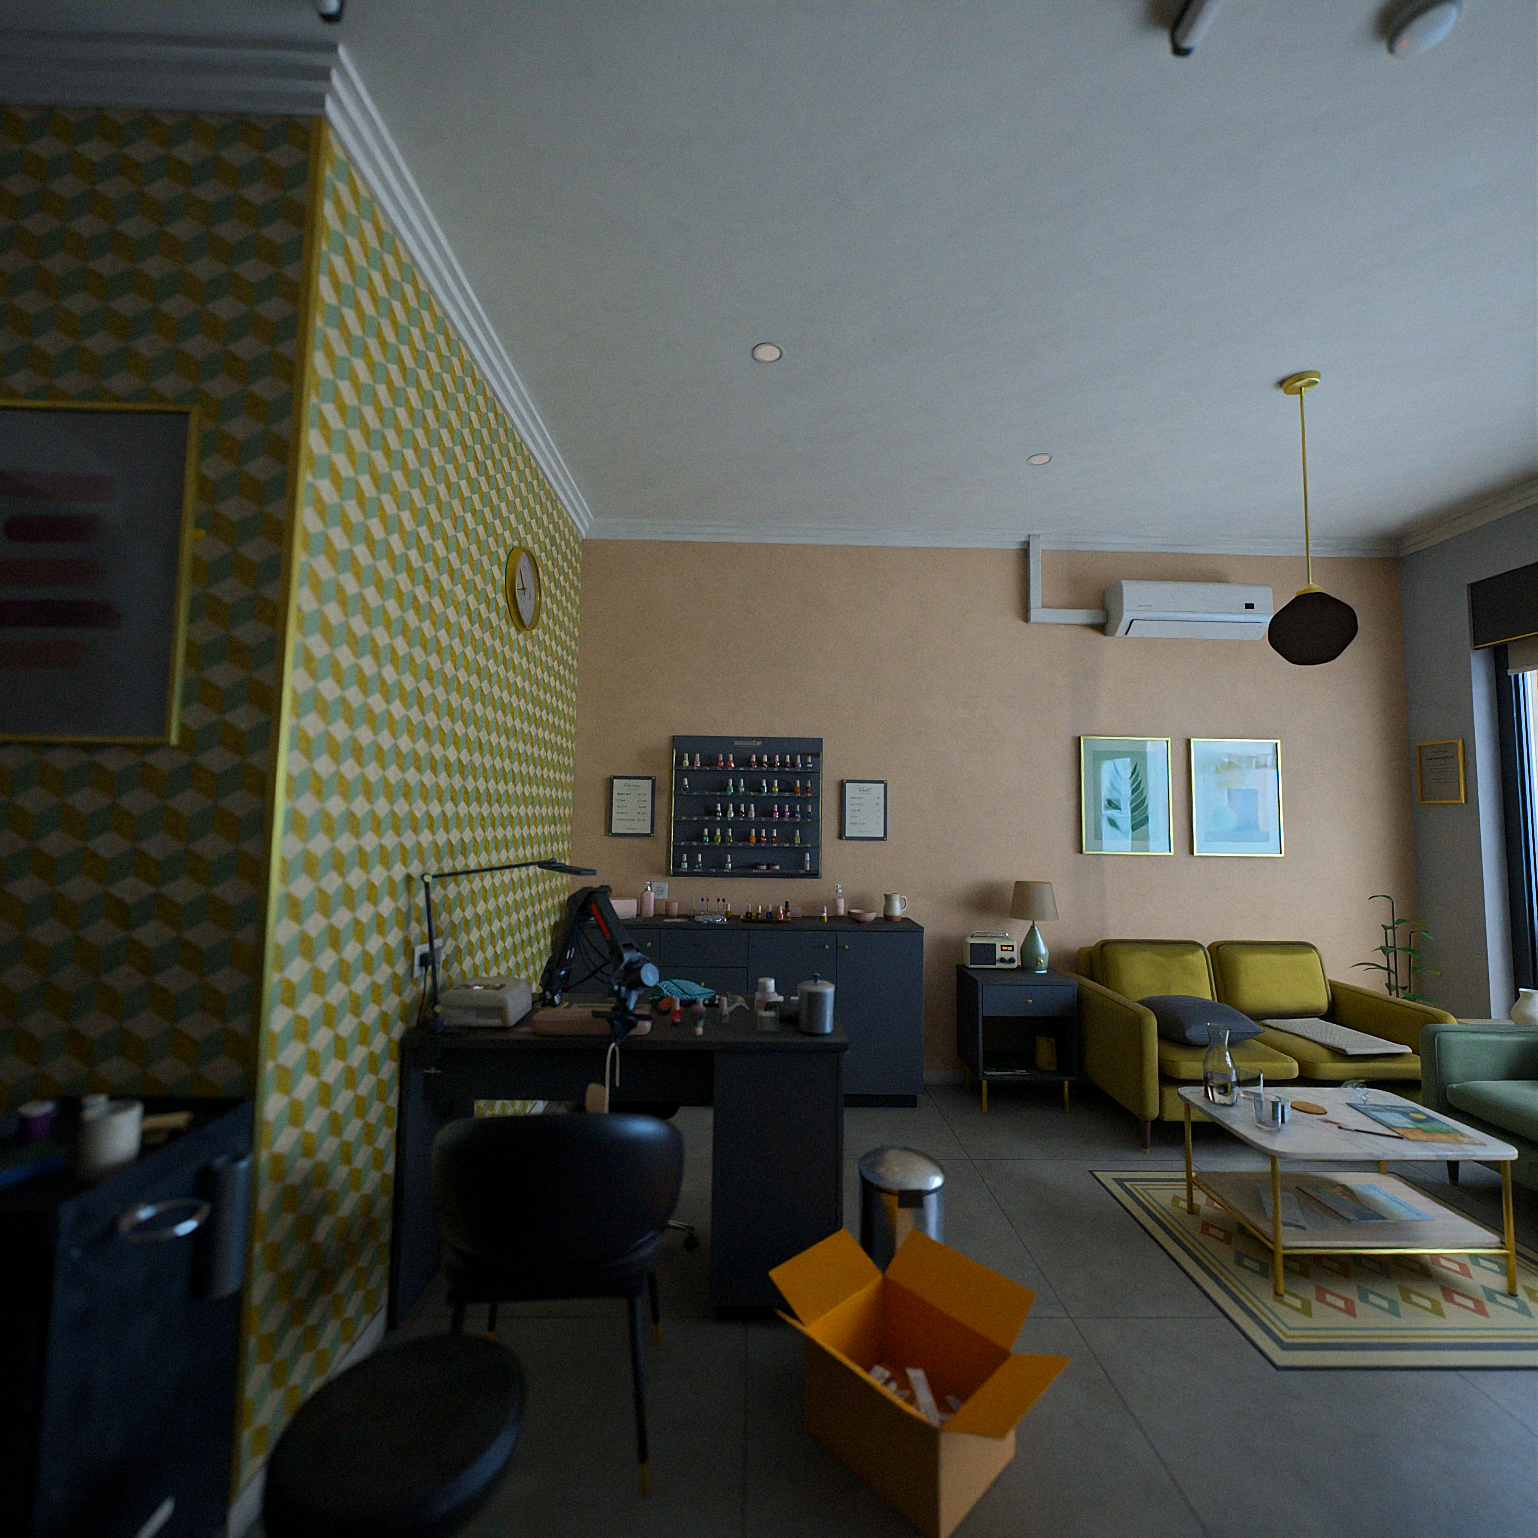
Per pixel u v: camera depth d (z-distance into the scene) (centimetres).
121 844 138.7
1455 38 140.0
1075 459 305.1
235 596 142.8
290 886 144.7
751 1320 191.6
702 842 360.0
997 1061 345.0
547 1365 174.8
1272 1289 207.0
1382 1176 246.0
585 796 370.1
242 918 138.2
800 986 201.2
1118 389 255.3
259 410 145.8
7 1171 104.5
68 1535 96.2
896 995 332.2
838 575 381.9
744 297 212.9
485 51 145.2
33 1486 92.0
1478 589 348.7
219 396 145.8
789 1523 136.7
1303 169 168.5
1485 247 190.3
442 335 209.3
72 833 138.7
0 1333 92.9
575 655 370.2
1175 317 218.5
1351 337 226.2
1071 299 211.6
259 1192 137.0
